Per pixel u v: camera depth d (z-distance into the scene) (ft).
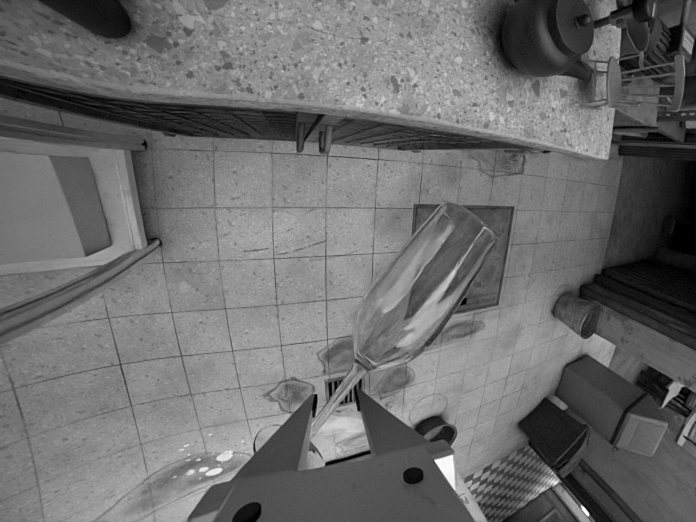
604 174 6.077
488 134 1.082
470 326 5.172
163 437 3.116
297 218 3.392
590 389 6.474
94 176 2.006
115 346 2.683
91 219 1.953
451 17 0.869
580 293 6.621
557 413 6.724
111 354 2.681
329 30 0.721
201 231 2.905
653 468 6.090
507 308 5.527
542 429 6.597
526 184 4.985
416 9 0.812
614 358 9.095
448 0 0.849
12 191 1.661
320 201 3.475
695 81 2.952
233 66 0.637
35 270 2.009
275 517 0.181
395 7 0.783
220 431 3.456
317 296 3.731
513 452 7.438
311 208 3.444
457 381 5.401
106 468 2.922
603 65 1.270
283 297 3.520
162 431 3.096
